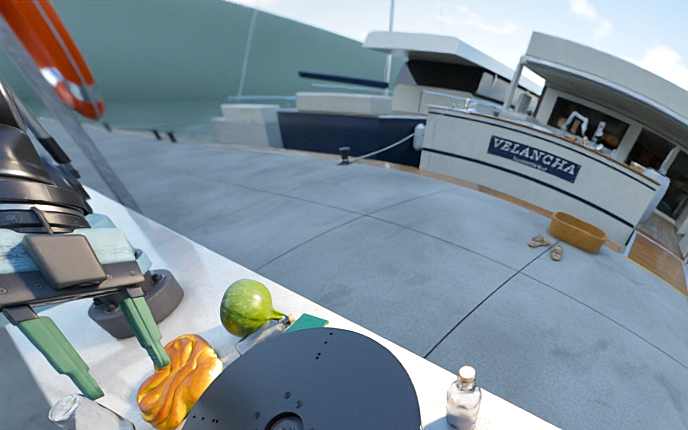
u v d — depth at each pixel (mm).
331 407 210
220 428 144
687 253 3384
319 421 199
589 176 2826
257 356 189
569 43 2079
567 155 2640
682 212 5158
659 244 3366
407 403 245
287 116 2040
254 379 179
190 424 125
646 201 2896
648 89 2558
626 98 2802
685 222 4483
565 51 2219
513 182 3111
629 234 3361
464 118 2314
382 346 263
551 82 3370
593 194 3027
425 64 3122
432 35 2074
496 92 4272
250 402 170
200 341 172
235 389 164
